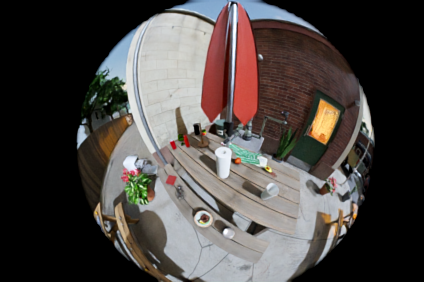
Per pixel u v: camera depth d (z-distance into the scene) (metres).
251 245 0.330
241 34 0.112
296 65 0.567
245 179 0.659
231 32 0.137
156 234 0.392
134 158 0.963
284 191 0.520
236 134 0.961
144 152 1.829
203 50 0.860
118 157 1.335
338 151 0.570
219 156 0.499
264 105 1.496
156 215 0.656
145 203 0.573
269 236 0.540
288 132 1.327
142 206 0.659
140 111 0.649
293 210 0.358
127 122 5.105
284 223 0.297
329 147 0.770
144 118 0.751
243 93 0.304
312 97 0.721
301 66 0.510
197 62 0.990
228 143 0.665
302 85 0.744
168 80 0.822
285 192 0.510
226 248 0.322
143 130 0.842
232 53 0.249
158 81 0.696
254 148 1.079
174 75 0.847
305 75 0.576
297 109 1.069
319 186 0.954
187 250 0.360
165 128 1.208
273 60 0.782
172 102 1.106
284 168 0.740
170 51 0.471
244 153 0.936
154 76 0.590
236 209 0.445
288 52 0.466
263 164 0.800
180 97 1.187
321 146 0.941
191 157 0.856
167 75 0.752
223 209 0.966
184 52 0.656
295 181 0.582
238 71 0.235
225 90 0.550
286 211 0.371
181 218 0.758
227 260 0.298
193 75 1.126
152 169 1.339
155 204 0.803
